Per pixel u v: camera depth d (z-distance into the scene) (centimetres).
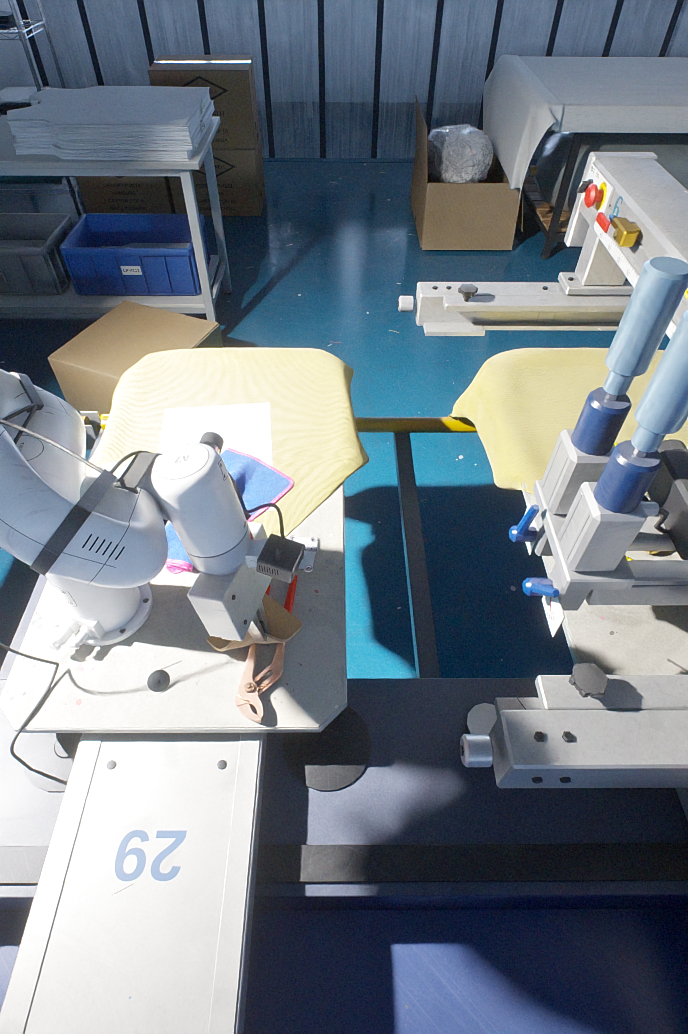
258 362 125.1
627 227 93.5
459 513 211.9
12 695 75.3
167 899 62.9
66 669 77.8
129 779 71.2
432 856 70.3
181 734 74.9
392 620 181.8
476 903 72.2
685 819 73.7
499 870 69.4
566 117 288.6
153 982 58.3
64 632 77.6
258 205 384.1
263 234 370.2
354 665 171.5
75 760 72.6
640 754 59.1
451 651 174.7
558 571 62.1
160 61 341.5
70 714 73.7
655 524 60.5
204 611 64.9
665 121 290.1
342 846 70.9
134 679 76.9
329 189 422.1
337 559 90.4
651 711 62.1
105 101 234.4
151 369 123.3
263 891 68.3
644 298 46.9
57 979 58.4
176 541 91.6
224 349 127.3
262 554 62.0
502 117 346.8
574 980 71.0
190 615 83.5
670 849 71.0
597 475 60.3
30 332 291.5
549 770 58.8
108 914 62.0
